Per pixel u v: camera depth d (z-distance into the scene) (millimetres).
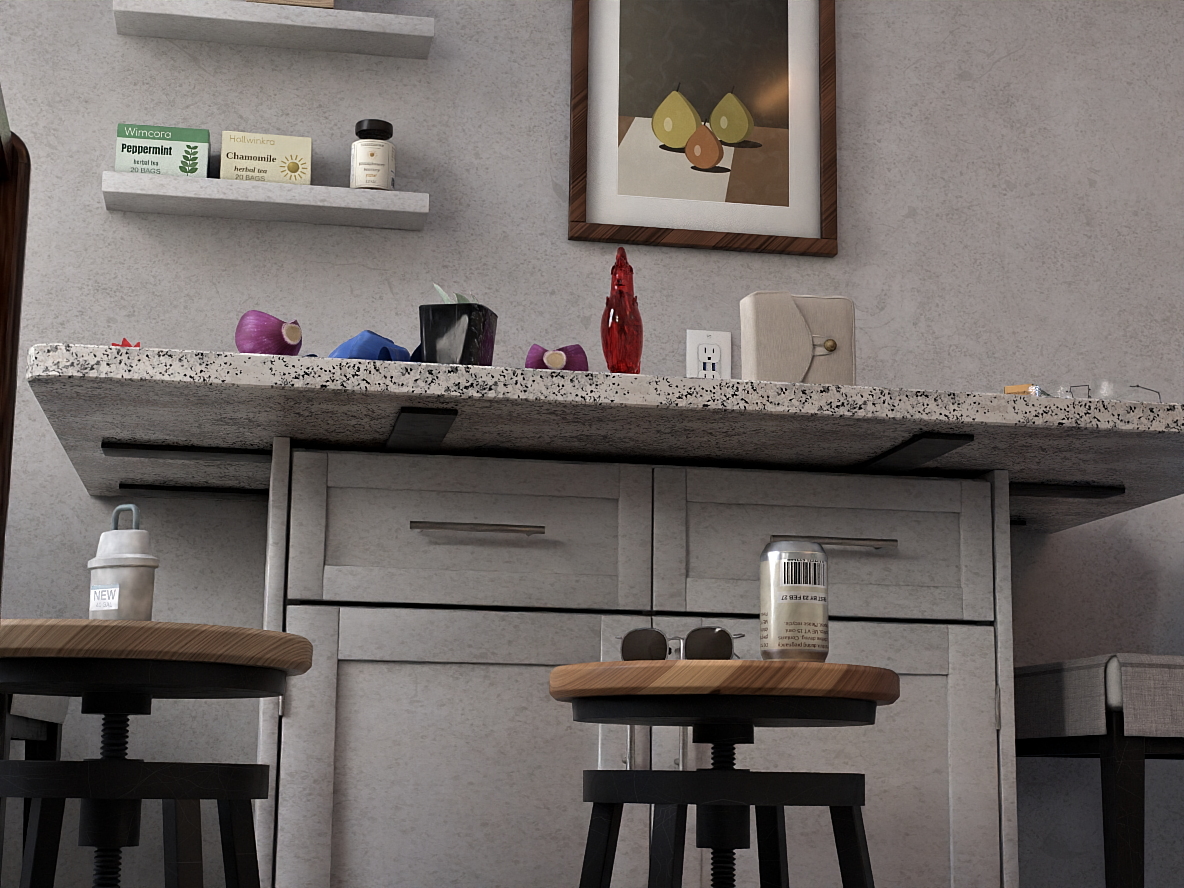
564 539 2190
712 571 2217
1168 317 2975
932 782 2223
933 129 2955
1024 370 2914
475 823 2116
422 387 1906
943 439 2066
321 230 2744
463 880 2103
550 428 2073
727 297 2843
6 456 1151
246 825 1702
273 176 2663
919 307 2899
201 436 2150
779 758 2194
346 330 2726
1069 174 2986
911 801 2214
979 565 2273
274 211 2685
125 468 2380
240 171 2654
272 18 2689
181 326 2682
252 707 2611
